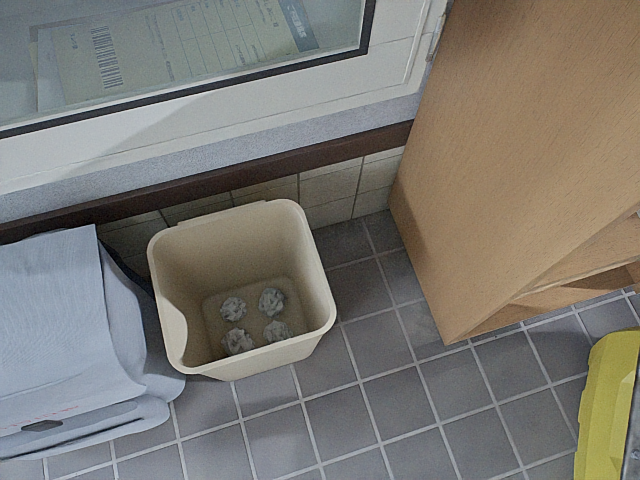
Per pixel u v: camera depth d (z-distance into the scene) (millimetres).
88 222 786
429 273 931
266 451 938
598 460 840
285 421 959
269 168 806
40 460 922
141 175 738
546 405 983
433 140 753
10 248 620
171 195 789
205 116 381
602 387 885
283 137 762
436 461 940
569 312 1055
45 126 338
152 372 766
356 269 1075
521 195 564
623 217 437
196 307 978
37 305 586
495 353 1018
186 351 787
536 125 504
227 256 903
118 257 878
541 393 991
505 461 944
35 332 572
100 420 759
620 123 400
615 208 430
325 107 417
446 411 974
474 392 988
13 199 697
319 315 847
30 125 334
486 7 532
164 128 379
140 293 787
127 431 835
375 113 779
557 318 1049
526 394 991
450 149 706
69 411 674
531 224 561
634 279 997
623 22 371
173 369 869
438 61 669
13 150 351
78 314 581
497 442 956
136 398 784
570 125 456
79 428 753
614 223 448
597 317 1051
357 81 399
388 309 1046
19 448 746
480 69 576
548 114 481
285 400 973
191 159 740
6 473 912
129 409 766
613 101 400
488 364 1009
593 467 845
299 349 839
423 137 787
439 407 976
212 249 862
